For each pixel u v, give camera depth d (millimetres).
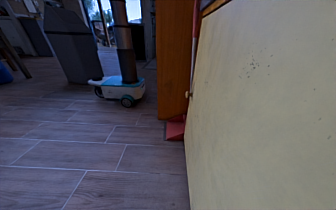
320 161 78
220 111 238
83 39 1445
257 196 131
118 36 948
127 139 835
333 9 76
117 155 722
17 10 2759
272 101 118
